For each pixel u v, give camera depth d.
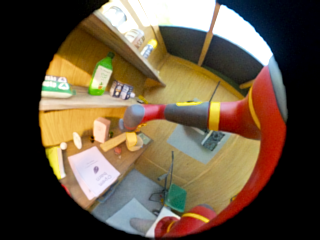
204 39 0.344
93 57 0.210
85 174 0.184
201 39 0.358
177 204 0.514
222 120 0.138
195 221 0.061
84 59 0.176
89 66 0.221
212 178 0.571
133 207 0.457
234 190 0.250
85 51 0.155
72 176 0.122
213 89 0.673
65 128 0.207
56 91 0.071
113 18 0.094
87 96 0.214
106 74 0.256
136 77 0.613
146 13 0.205
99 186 0.186
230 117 0.122
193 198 0.530
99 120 0.403
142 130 0.960
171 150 0.872
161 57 0.719
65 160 0.145
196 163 0.792
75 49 0.109
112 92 0.371
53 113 0.123
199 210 0.098
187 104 0.228
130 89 0.460
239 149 0.493
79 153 0.246
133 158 0.511
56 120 0.145
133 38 0.220
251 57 0.209
